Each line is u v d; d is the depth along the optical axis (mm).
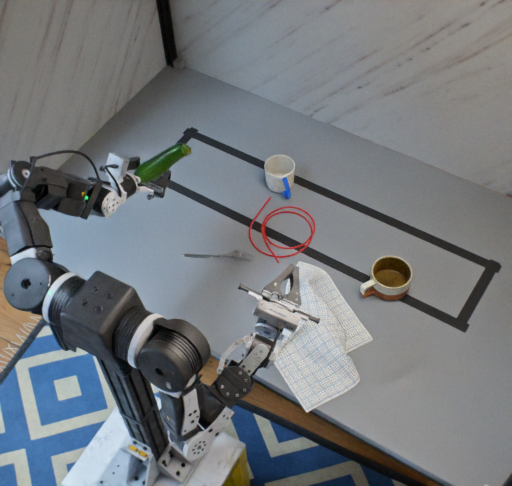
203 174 2187
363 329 1848
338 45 2049
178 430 1356
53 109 2091
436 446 1663
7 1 1780
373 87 2088
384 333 1843
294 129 2290
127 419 1678
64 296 1321
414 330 1846
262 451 2392
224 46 2311
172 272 1976
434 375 1769
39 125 2068
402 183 2142
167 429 1426
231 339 1846
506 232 2022
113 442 1932
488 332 1836
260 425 2447
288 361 1801
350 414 1716
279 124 2305
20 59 1898
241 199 2124
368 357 1804
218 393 1401
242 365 1409
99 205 1586
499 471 1624
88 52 2118
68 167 2222
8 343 2673
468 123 1991
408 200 2102
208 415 1389
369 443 1726
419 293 1911
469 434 1678
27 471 2377
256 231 2051
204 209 2105
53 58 2002
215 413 1393
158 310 1905
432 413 1711
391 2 1852
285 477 2339
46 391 2547
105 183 1592
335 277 1950
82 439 2437
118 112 2361
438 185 2133
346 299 1907
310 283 1919
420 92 2007
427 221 2054
